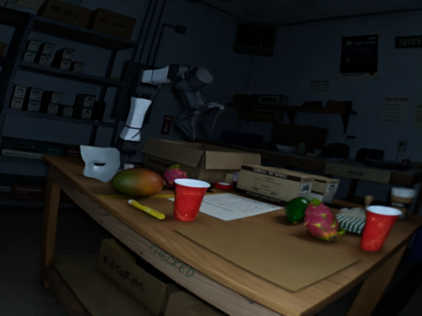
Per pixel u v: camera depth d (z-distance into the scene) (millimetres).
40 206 2162
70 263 1164
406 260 1795
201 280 459
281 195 955
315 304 309
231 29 3942
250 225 672
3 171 2379
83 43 2791
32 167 2546
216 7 3570
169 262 531
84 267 1156
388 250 517
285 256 483
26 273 1190
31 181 2365
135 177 790
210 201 892
